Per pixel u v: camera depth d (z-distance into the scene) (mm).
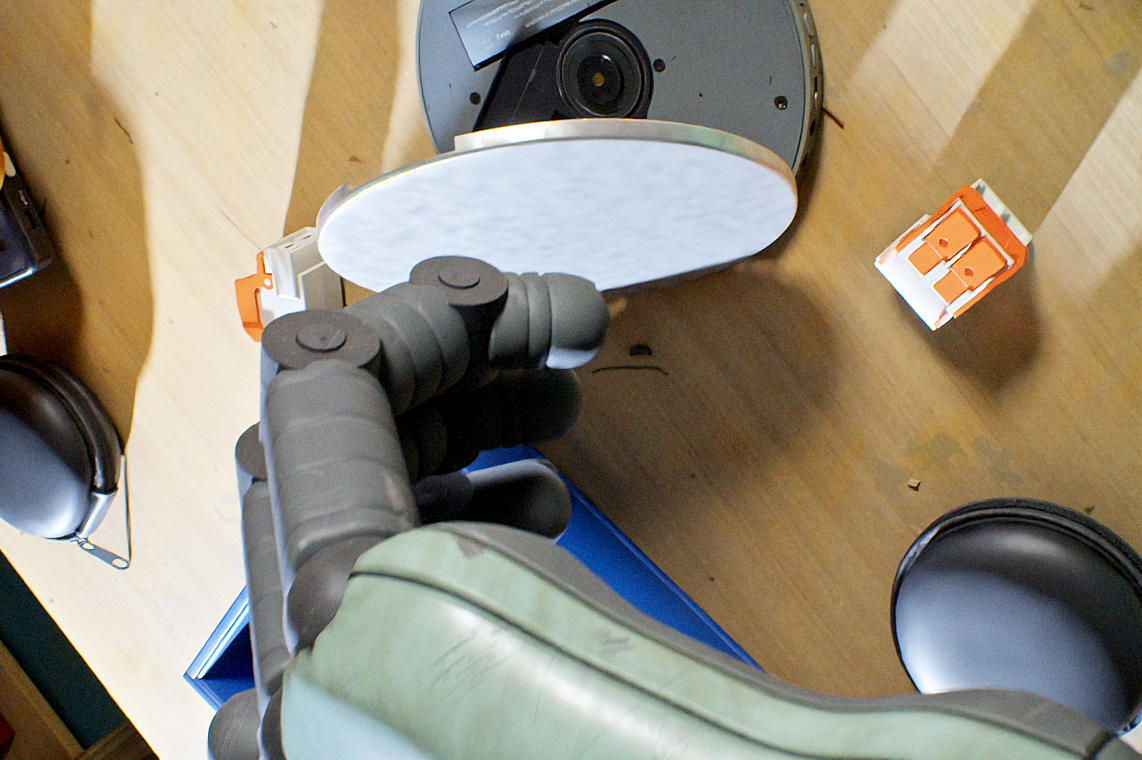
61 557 670
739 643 513
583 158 360
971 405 443
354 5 494
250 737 280
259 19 514
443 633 185
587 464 516
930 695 174
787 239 451
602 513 519
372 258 416
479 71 468
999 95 407
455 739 183
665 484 504
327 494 211
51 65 567
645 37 438
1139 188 399
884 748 166
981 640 429
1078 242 411
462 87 473
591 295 272
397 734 187
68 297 608
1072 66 396
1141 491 428
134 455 623
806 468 477
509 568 190
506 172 364
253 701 285
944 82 413
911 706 172
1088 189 405
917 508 463
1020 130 408
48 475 600
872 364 453
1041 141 406
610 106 452
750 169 378
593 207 389
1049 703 170
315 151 523
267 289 522
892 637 458
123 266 587
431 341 255
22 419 596
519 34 457
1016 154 411
